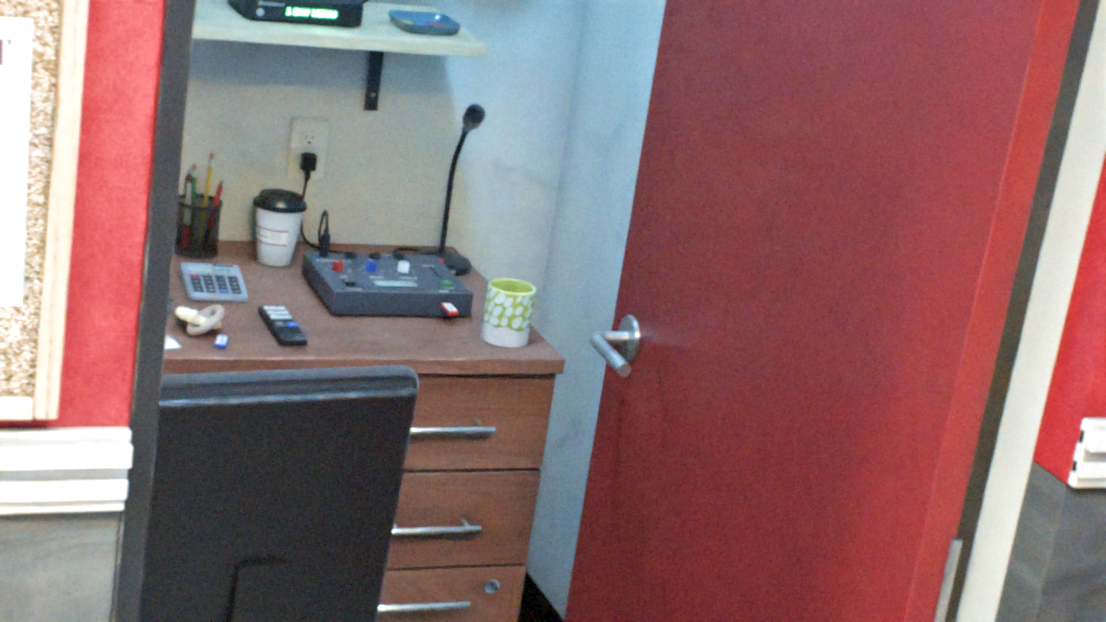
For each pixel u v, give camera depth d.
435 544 3.642
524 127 4.062
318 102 3.895
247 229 3.933
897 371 2.243
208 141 3.846
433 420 3.555
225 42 3.793
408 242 4.060
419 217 4.050
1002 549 2.173
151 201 1.635
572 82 4.065
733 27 2.635
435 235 4.075
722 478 2.635
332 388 2.923
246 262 3.814
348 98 3.913
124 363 1.680
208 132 3.841
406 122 3.971
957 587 2.850
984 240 2.093
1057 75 2.045
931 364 2.180
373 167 3.979
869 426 2.296
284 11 3.562
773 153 2.524
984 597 2.202
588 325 3.989
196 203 3.880
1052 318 2.099
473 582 3.697
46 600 1.729
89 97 1.596
